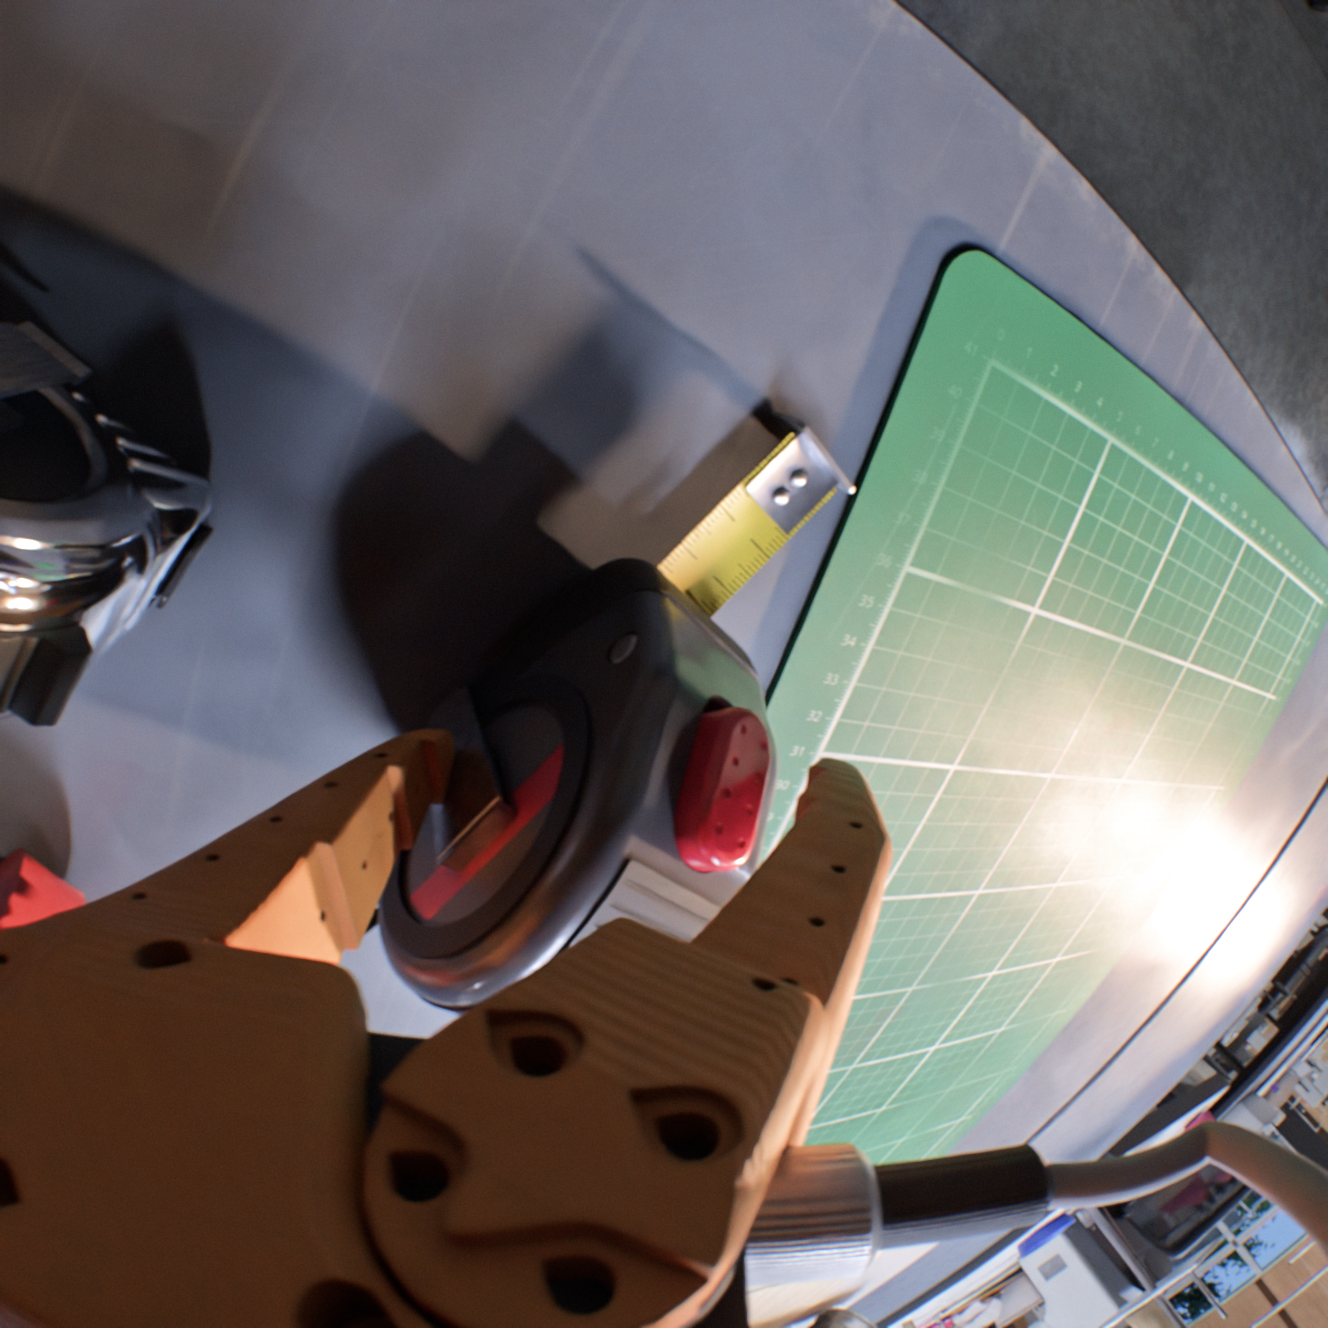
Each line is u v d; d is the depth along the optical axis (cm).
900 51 10.9
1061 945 29.0
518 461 12.2
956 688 18.3
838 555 15.1
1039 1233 80.5
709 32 9.8
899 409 14.1
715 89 10.4
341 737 13.3
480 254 10.5
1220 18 84.0
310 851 7.4
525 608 13.5
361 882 8.3
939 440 14.7
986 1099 36.5
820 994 5.7
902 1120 32.6
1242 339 119.0
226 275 9.2
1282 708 28.3
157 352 9.3
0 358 6.2
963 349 13.9
